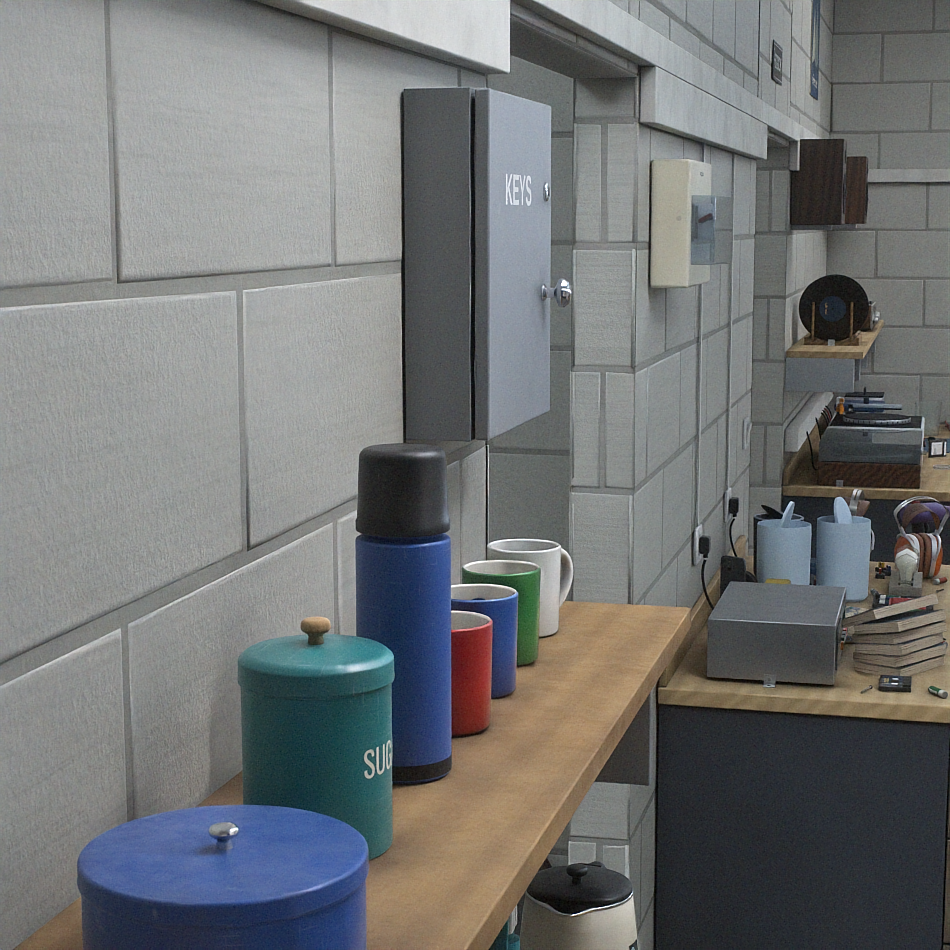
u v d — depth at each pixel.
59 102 1.130
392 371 1.838
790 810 3.652
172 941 0.983
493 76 3.811
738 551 4.931
